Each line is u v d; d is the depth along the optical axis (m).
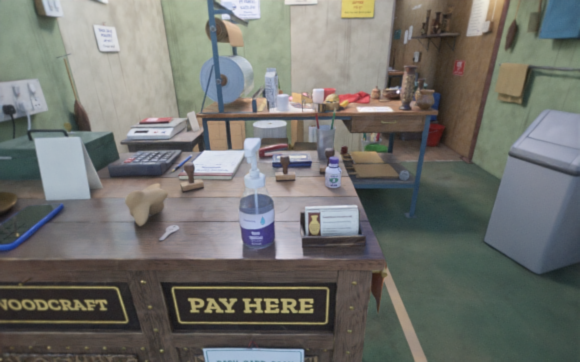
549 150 1.530
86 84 1.803
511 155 1.689
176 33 2.924
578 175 1.413
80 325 0.603
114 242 0.538
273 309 0.574
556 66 2.243
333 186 0.730
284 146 0.954
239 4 2.806
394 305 1.486
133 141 2.054
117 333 0.597
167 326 0.585
